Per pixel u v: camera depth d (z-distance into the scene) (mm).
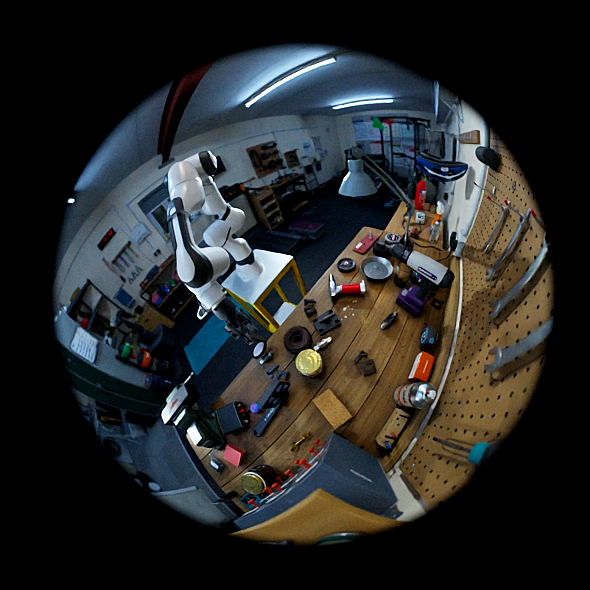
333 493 104
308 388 428
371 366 417
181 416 319
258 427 365
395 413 293
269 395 332
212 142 1638
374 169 377
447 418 140
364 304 556
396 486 112
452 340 321
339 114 2782
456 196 616
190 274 290
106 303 1264
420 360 335
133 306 1743
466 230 392
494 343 118
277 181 2868
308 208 3480
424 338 374
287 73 504
